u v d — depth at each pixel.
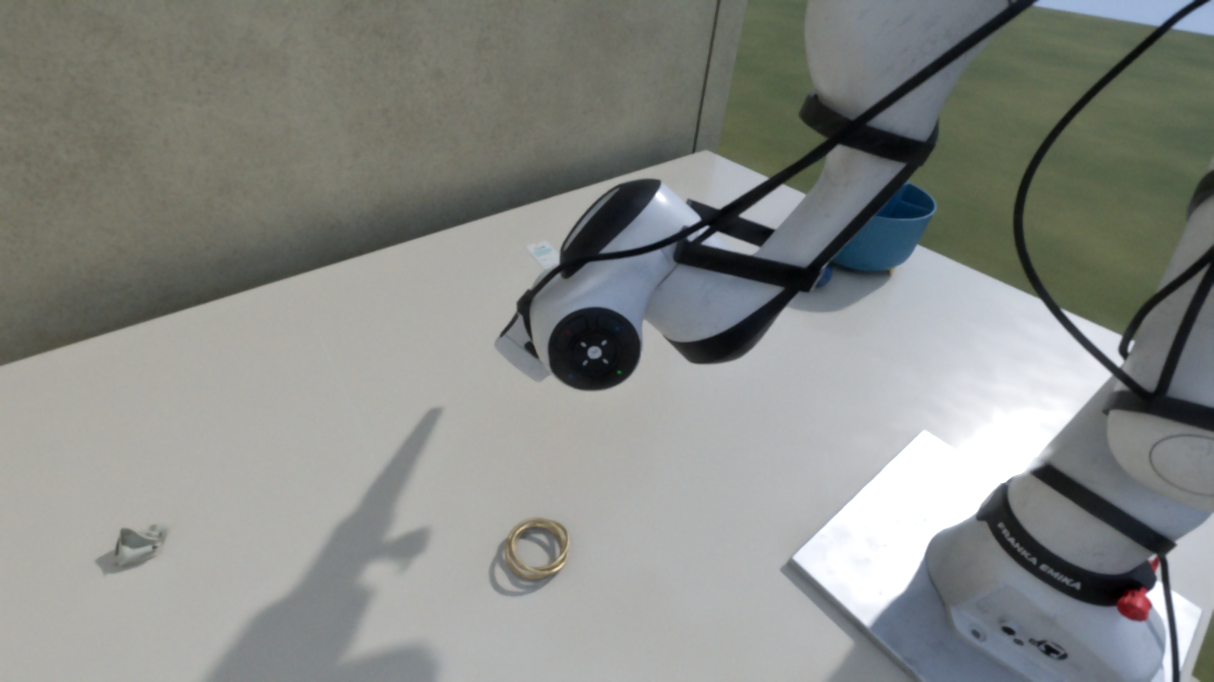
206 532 0.632
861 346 0.941
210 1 0.816
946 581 0.593
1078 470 0.462
